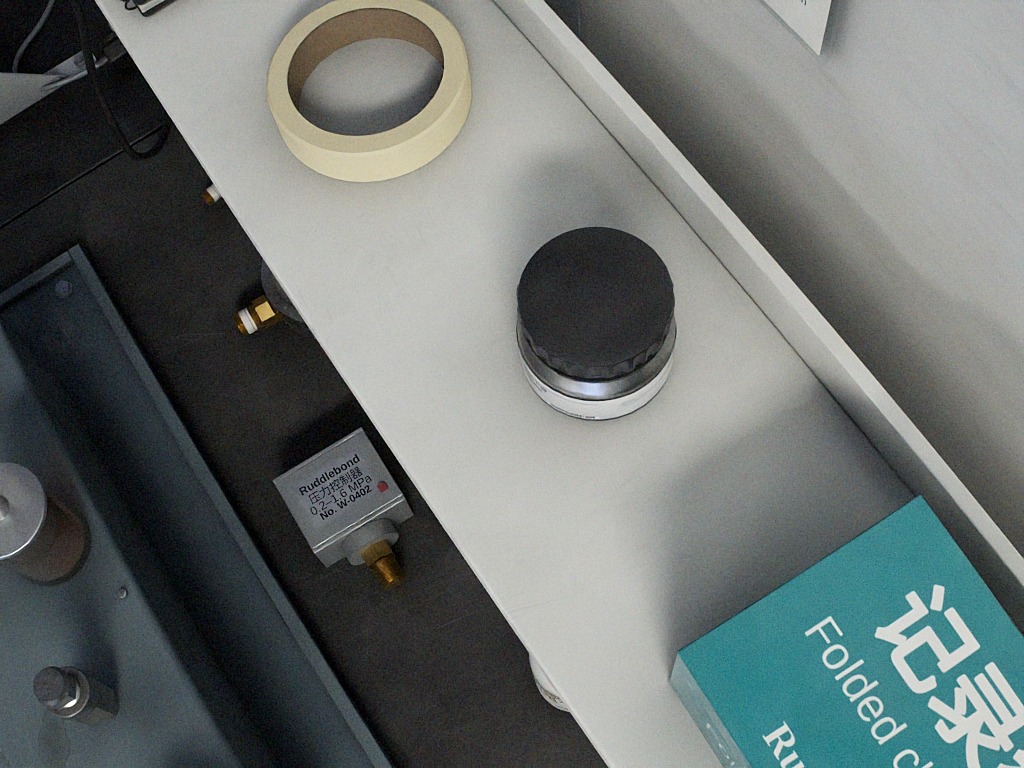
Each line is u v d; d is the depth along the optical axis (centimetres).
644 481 53.8
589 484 54.0
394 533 94.6
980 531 48.8
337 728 90.8
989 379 55.8
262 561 95.3
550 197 59.4
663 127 73.4
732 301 56.7
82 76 115.3
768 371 55.3
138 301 107.2
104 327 104.9
